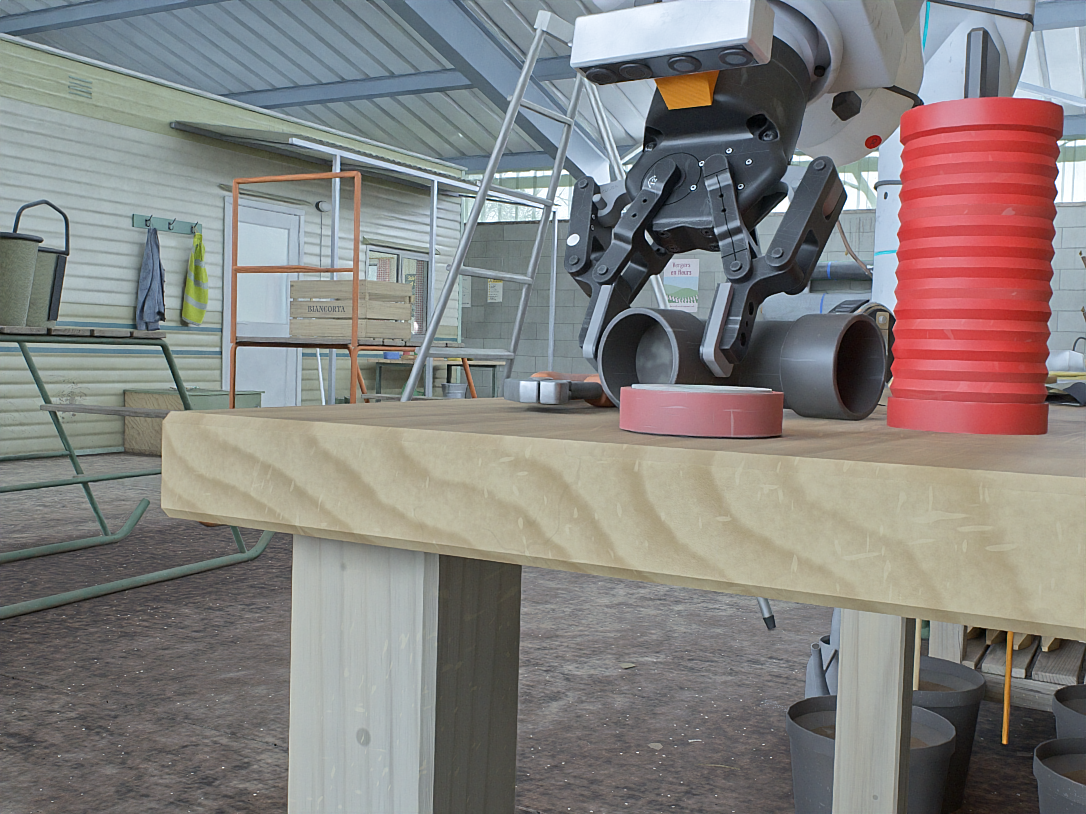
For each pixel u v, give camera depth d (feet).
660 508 1.062
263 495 1.302
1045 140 1.416
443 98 40.917
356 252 16.198
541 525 1.125
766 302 38.669
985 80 1.437
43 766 7.445
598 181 41.865
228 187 30.811
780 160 1.707
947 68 3.626
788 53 1.773
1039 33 31.275
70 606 11.883
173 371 13.243
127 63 42.167
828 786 6.062
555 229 38.965
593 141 40.915
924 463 0.983
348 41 37.728
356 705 1.412
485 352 13.723
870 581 0.970
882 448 1.137
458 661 1.411
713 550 1.038
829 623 12.142
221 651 10.333
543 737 8.292
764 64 1.745
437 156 46.417
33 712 8.506
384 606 1.386
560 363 44.242
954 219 1.427
